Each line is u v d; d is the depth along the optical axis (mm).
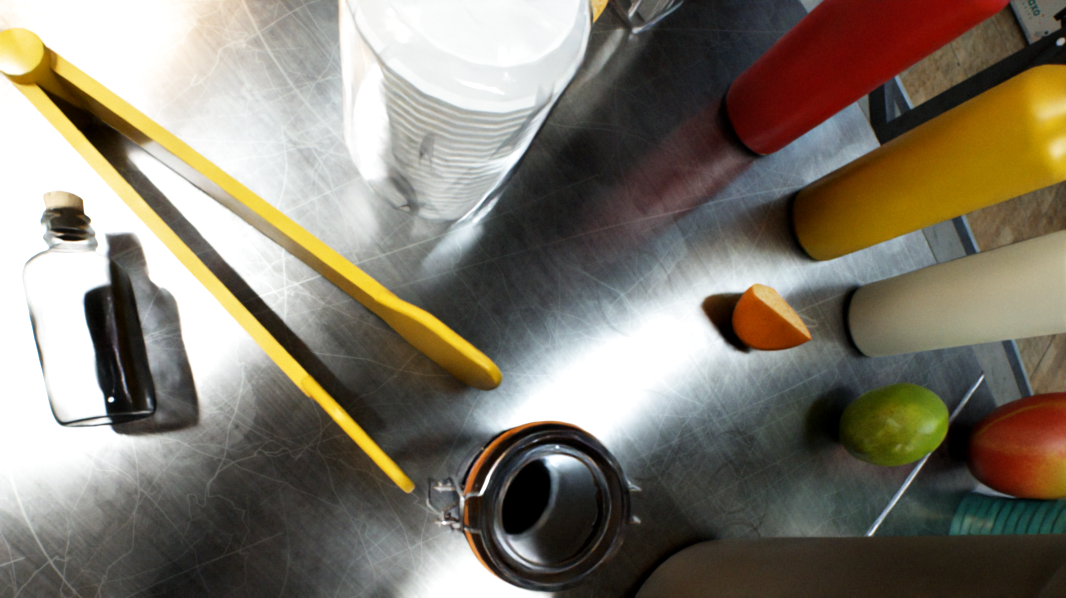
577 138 231
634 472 251
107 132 180
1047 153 151
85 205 180
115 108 154
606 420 245
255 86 193
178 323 192
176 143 160
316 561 212
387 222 210
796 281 272
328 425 210
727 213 256
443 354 196
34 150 173
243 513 203
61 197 156
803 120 223
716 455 264
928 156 189
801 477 282
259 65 192
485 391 227
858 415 259
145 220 160
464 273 221
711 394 261
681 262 250
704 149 250
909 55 172
